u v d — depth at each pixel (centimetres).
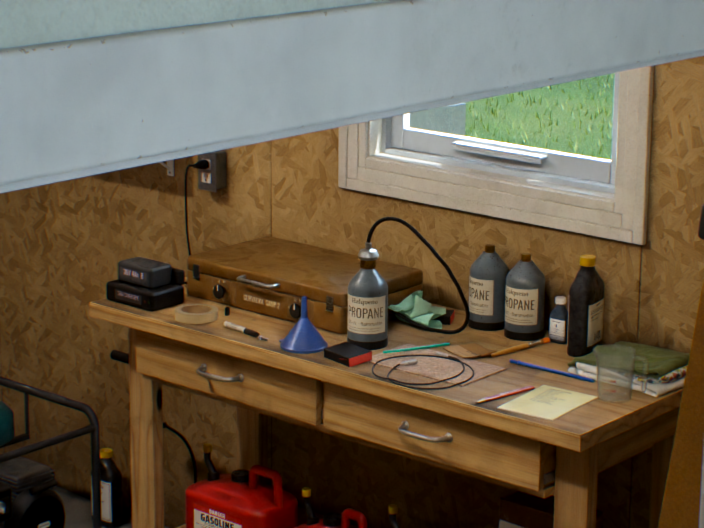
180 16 97.5
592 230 461.6
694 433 201.8
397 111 112.4
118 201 573.2
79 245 588.4
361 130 504.9
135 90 94.1
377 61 108.2
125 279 495.1
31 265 605.1
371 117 110.6
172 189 557.1
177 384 489.0
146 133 95.1
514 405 419.1
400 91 110.3
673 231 449.0
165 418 576.6
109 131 93.2
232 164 539.4
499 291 474.5
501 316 476.6
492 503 499.3
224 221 545.5
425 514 515.2
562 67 122.8
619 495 472.4
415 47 110.7
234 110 99.8
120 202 572.7
